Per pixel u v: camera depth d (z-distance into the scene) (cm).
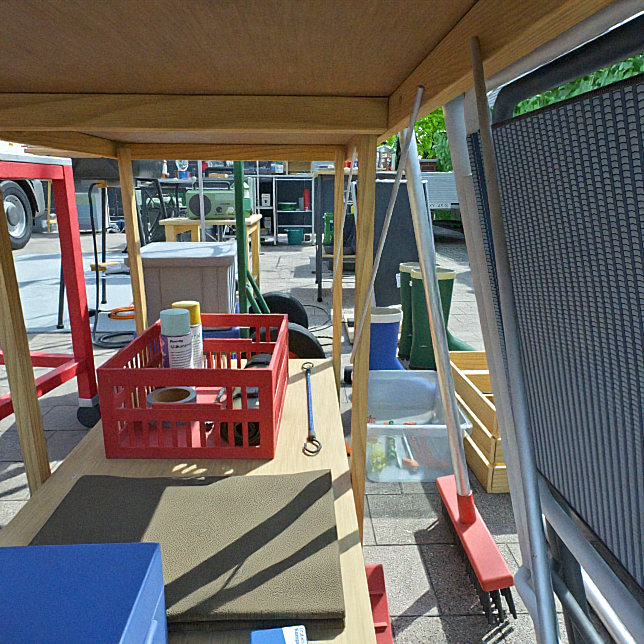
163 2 31.3
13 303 74.8
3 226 72.4
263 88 57.8
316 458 90.5
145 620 44.7
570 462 42.7
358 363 78.2
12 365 76.3
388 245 220.6
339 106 62.2
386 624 70.6
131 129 63.2
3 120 61.3
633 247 27.1
